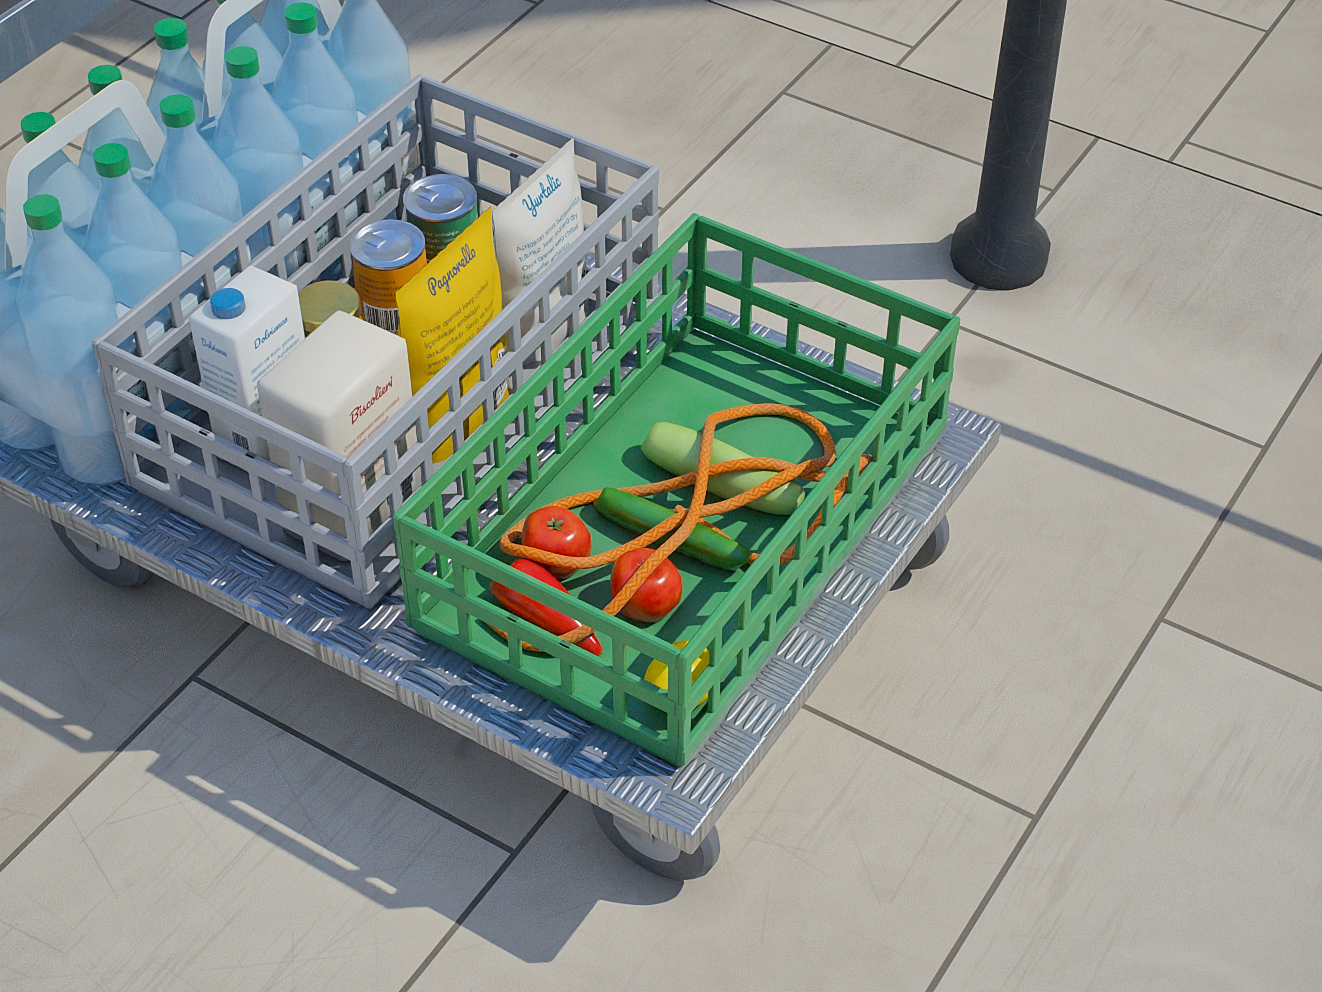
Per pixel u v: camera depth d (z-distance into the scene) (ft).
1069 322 8.437
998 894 6.587
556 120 9.359
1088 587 7.466
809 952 6.442
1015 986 6.362
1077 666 7.218
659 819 6.028
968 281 8.609
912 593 7.445
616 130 9.309
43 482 6.943
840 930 6.496
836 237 8.802
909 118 9.374
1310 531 7.654
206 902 6.561
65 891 6.588
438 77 9.582
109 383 6.541
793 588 6.379
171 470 6.658
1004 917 6.529
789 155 9.187
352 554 6.372
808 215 8.902
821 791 6.856
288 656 7.242
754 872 6.641
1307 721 7.057
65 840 6.720
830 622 6.532
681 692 5.871
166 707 7.089
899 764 6.931
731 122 9.351
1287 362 8.277
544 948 6.450
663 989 6.353
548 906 6.554
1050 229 8.841
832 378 7.183
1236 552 7.582
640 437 7.036
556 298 7.201
